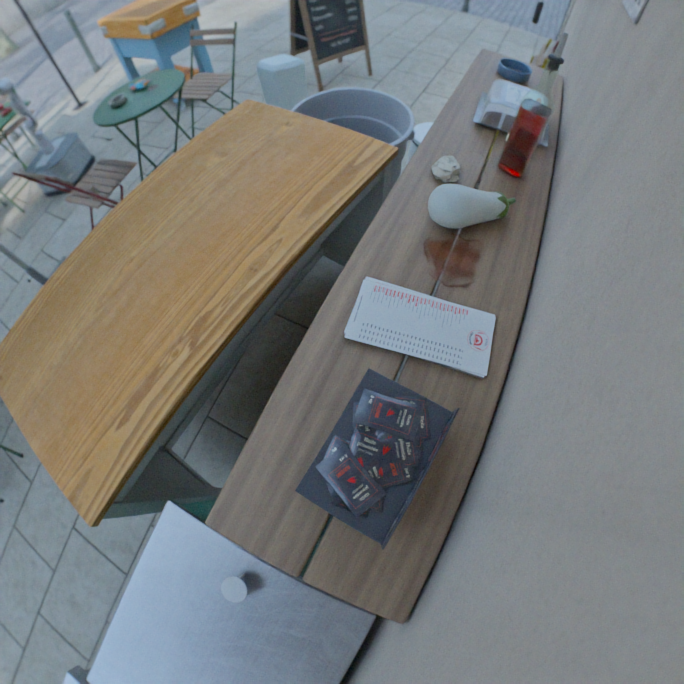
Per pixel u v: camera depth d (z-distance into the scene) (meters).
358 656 0.462
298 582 0.455
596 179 0.371
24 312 0.732
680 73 0.187
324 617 0.434
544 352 0.374
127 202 0.859
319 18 1.967
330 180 0.854
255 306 0.732
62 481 0.573
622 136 0.308
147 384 0.656
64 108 2.846
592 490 0.181
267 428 0.449
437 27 3.185
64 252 1.940
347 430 0.382
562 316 0.358
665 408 0.145
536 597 0.175
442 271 0.535
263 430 0.448
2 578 1.151
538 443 0.292
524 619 0.172
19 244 2.013
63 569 1.215
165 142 2.328
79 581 1.201
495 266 0.540
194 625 0.422
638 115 0.270
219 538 0.478
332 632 0.424
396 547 0.391
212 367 0.735
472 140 0.666
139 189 0.877
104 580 1.216
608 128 0.362
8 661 0.967
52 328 0.710
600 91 0.432
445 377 0.472
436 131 0.676
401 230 0.567
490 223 0.574
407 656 0.299
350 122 1.524
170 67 2.099
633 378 0.186
